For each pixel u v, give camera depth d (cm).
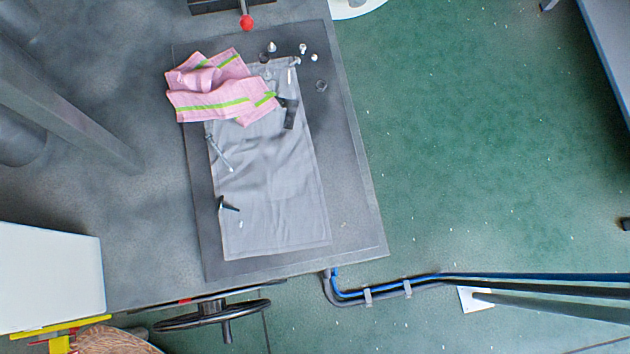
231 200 74.9
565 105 169.9
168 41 83.9
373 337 147.1
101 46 83.3
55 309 56.3
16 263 50.2
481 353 146.6
